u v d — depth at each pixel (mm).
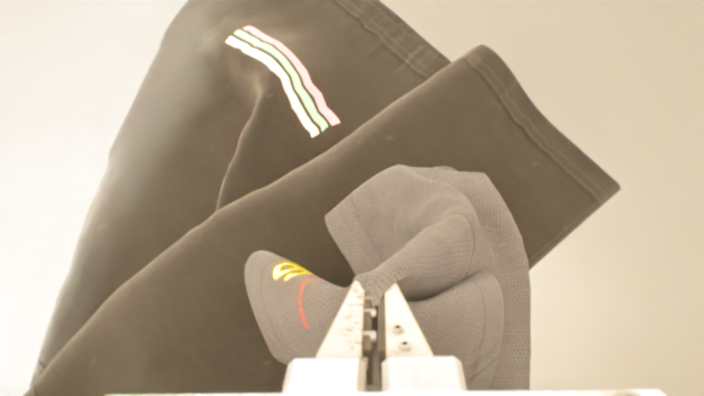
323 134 339
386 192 277
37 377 329
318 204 306
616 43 330
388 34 356
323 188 307
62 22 419
